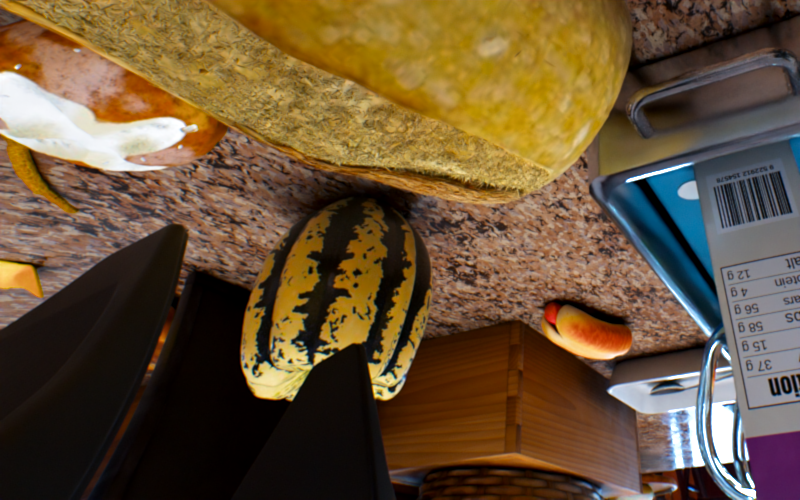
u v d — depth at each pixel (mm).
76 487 71
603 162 317
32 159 393
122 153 301
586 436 730
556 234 512
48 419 71
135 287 87
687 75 282
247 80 173
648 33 332
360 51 176
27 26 282
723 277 318
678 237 464
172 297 91
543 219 490
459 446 601
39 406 71
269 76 173
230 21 160
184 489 459
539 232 507
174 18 155
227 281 551
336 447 118
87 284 93
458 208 470
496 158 220
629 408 892
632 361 775
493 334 660
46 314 90
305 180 429
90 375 75
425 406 642
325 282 370
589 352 633
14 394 80
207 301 528
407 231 421
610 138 324
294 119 185
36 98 281
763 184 341
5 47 275
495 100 204
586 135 244
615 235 518
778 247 315
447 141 206
